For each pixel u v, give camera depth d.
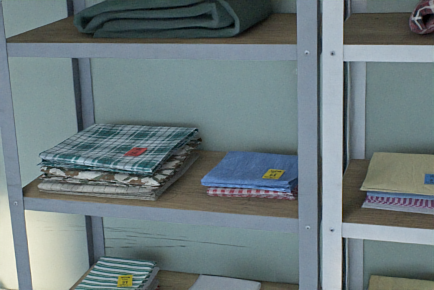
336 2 1.499
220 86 2.073
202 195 1.809
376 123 1.963
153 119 2.164
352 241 2.061
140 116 2.175
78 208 1.823
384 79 1.927
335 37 1.518
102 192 1.829
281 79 2.013
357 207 1.690
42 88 2.254
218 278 1.982
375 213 1.653
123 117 2.193
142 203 1.783
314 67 1.547
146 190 1.790
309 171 1.609
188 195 1.814
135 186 1.797
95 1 2.126
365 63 1.925
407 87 1.914
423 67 1.889
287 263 2.148
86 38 1.759
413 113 1.926
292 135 2.044
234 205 1.740
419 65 1.891
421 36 1.555
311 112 1.574
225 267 2.215
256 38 1.637
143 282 2.033
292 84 2.007
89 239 2.307
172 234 2.243
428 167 1.760
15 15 2.219
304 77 1.559
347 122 1.944
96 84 2.193
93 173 1.829
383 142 1.970
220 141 2.116
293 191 1.775
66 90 2.230
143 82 2.144
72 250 2.372
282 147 2.062
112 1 1.726
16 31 2.232
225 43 1.603
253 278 2.195
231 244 2.189
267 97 2.039
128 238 2.295
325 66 1.539
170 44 1.638
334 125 1.565
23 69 2.258
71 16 2.116
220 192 1.790
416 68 1.895
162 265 2.281
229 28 1.657
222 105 2.086
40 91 2.259
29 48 1.752
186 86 2.105
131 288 1.988
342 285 2.081
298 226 1.653
